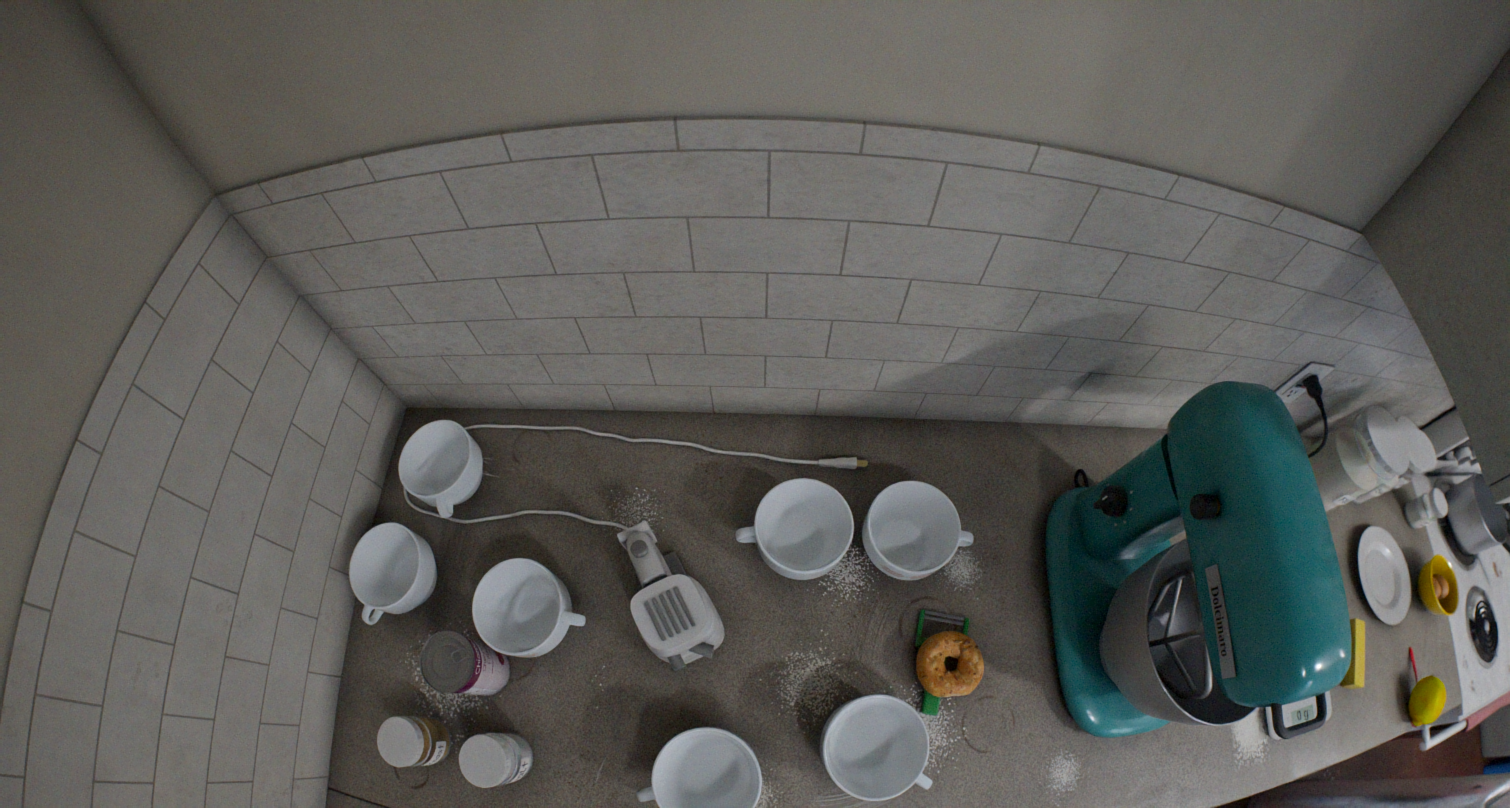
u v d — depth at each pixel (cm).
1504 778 45.3
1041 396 74.4
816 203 47.1
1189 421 48.3
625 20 32.3
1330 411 71.0
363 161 40.7
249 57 29.3
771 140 41.3
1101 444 79.8
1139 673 48.0
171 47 25.8
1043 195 43.6
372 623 62.8
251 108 33.7
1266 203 38.6
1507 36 13.6
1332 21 22.0
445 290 58.0
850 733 62.3
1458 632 59.0
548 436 81.3
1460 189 24.4
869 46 33.8
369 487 74.2
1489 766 98.2
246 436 49.8
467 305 60.6
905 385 73.8
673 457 79.6
